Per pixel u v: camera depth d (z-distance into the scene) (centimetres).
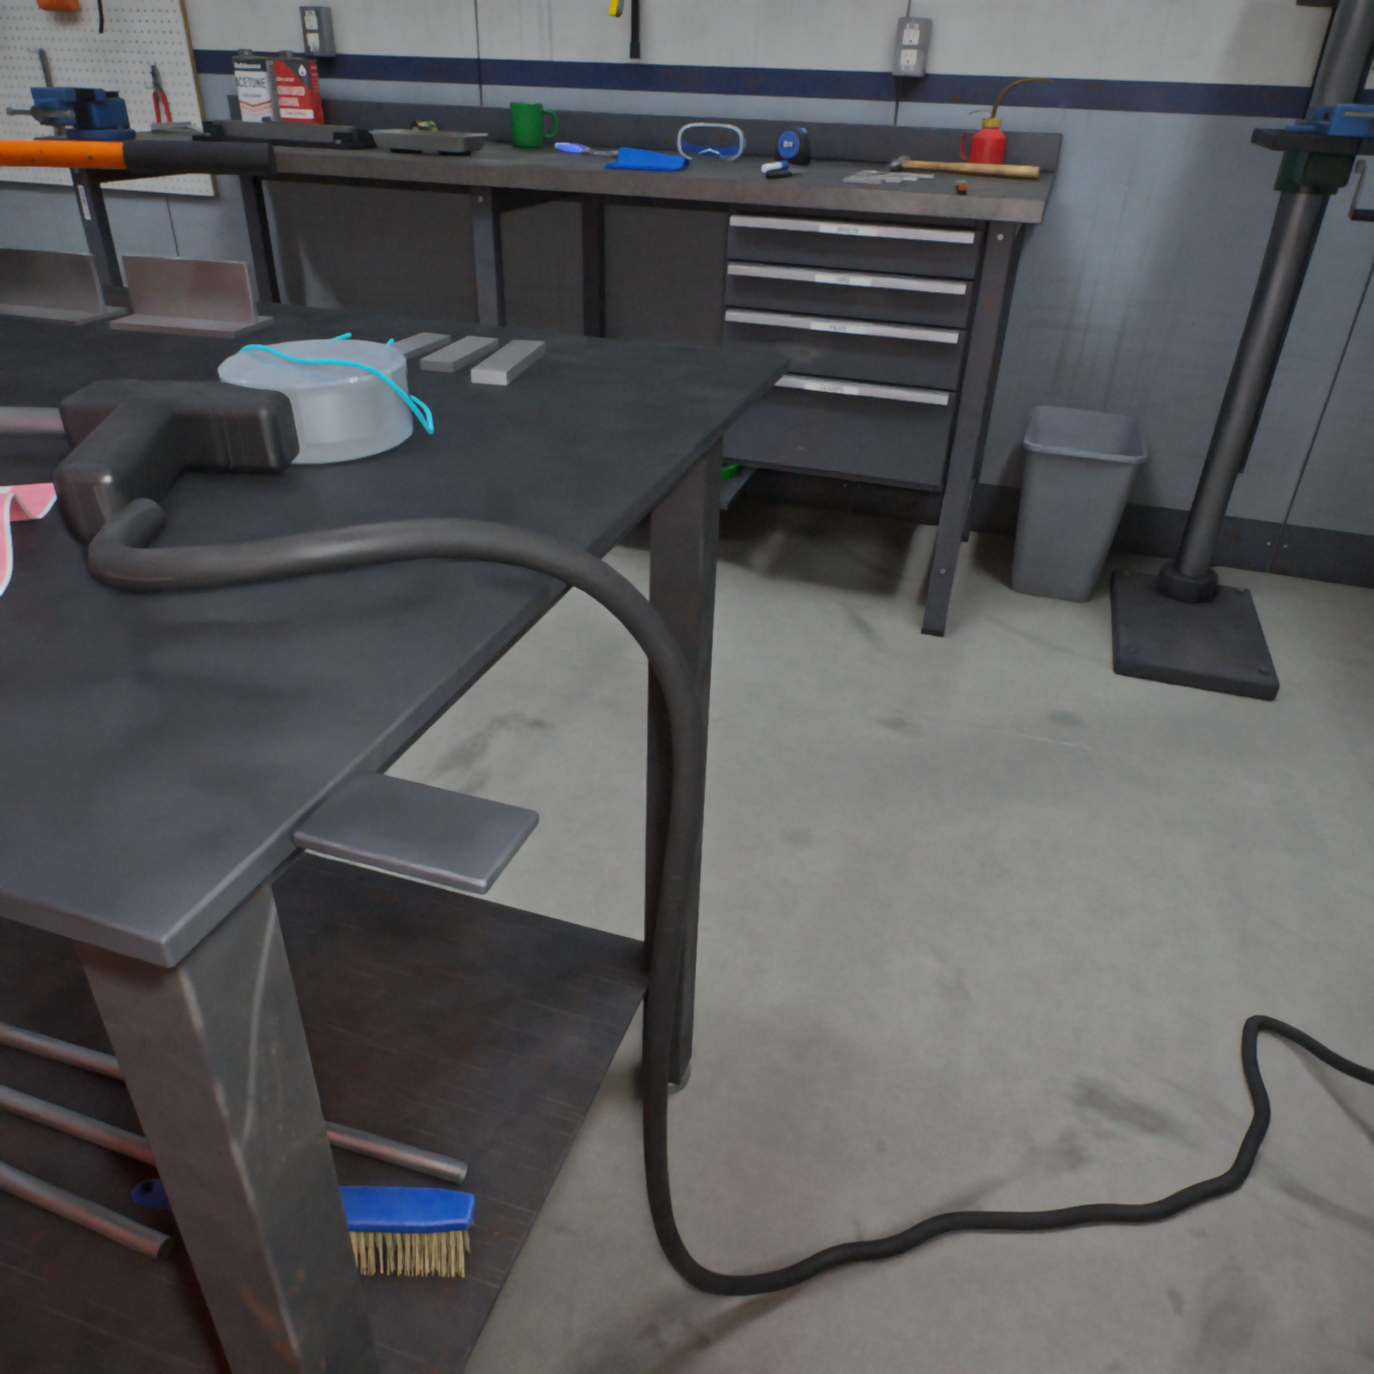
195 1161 43.4
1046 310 260.9
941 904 160.8
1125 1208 116.2
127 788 34.8
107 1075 104.1
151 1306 85.8
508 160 227.6
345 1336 54.2
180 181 316.9
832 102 253.9
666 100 265.4
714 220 275.7
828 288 207.7
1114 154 240.7
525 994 115.8
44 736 37.3
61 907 29.9
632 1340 104.3
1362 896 165.2
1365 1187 121.3
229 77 299.0
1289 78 224.2
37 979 115.5
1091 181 244.7
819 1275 110.5
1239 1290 110.4
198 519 55.0
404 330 94.8
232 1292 48.6
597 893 160.6
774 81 255.6
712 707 208.4
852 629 239.5
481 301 233.8
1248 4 220.5
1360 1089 133.2
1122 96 235.0
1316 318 243.5
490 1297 87.2
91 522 50.4
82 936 30.1
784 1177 120.2
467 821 34.3
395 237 306.3
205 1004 38.2
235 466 59.7
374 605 47.0
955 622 244.2
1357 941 156.4
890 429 217.2
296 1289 48.4
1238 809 184.2
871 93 250.3
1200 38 225.7
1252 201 236.7
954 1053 136.3
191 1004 37.6
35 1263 88.5
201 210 322.2
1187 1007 144.2
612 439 68.9
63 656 42.2
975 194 191.4
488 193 221.6
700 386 81.1
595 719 203.3
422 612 46.5
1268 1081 133.9
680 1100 128.8
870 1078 132.5
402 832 33.7
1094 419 264.2
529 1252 111.7
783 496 306.7
